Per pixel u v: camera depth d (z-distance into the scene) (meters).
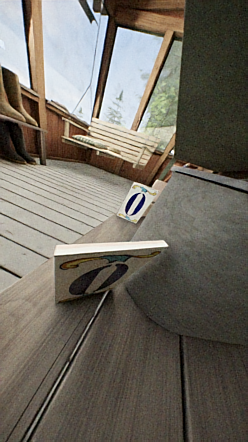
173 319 0.116
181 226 0.085
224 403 0.108
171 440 0.085
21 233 0.436
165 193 0.117
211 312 0.081
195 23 0.119
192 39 0.133
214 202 0.065
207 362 0.129
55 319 0.122
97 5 1.340
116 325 0.133
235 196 0.056
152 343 0.129
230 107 0.217
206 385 0.114
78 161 2.226
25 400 0.081
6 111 0.910
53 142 1.676
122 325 0.134
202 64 0.157
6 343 0.099
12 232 0.427
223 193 0.061
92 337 0.118
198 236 0.073
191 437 0.089
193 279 0.081
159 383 0.106
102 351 0.112
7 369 0.089
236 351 0.147
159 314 0.127
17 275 0.317
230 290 0.066
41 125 1.378
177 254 0.088
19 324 0.111
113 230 0.295
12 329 0.107
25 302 0.126
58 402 0.084
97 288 0.130
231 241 0.060
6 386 0.084
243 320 0.069
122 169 2.360
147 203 0.312
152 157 2.065
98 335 0.121
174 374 0.114
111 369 0.105
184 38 0.135
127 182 2.043
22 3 0.863
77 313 0.131
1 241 0.385
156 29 1.299
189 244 0.079
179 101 0.251
